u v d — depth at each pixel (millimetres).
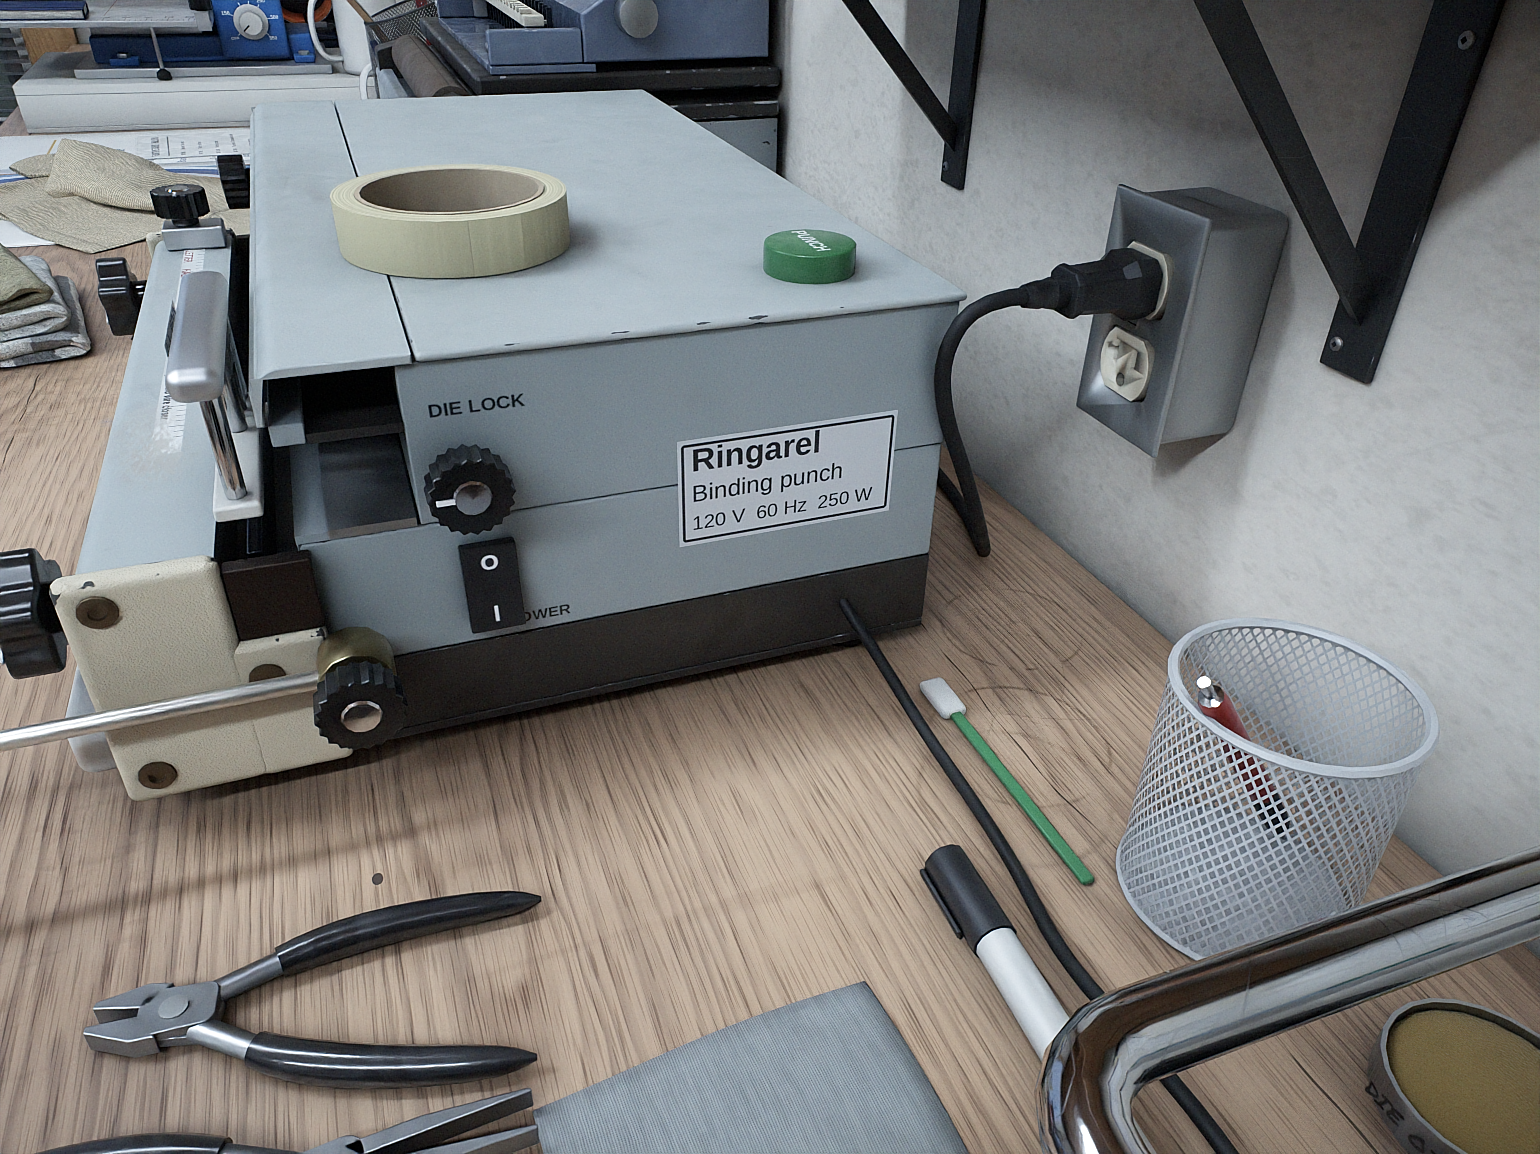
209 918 411
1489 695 414
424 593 444
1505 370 387
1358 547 457
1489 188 381
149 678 409
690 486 462
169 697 415
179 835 445
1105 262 471
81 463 710
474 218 452
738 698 525
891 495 504
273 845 442
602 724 507
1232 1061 371
